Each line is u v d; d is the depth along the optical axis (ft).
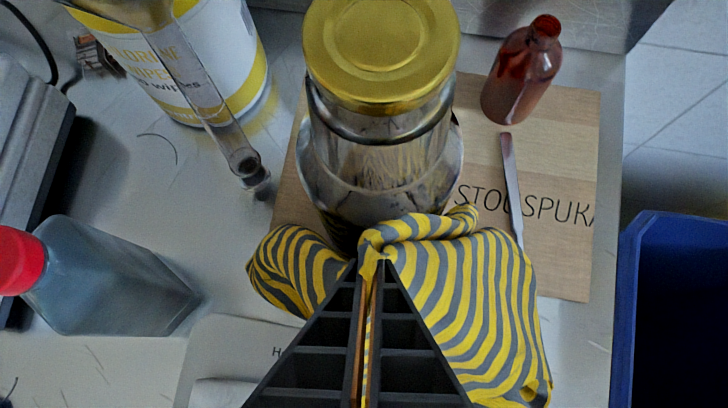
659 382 2.973
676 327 2.899
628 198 2.598
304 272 0.708
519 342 0.828
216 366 1.173
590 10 1.237
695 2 1.209
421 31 0.450
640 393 3.158
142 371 1.236
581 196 1.277
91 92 1.448
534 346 0.887
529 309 0.953
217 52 1.110
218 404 1.060
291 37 1.460
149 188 1.361
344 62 0.448
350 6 0.462
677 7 1.238
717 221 1.695
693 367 2.681
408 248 0.594
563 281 1.225
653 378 3.044
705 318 2.649
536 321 0.961
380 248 0.612
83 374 1.241
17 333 1.276
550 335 1.208
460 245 0.743
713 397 2.479
